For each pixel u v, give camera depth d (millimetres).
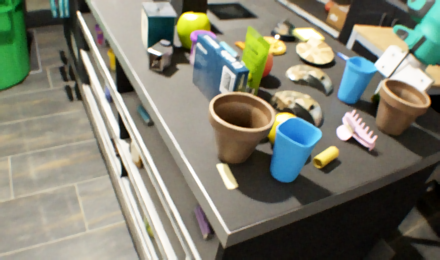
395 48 791
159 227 1024
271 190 579
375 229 931
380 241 1032
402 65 780
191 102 748
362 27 1270
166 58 818
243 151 583
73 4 1694
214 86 722
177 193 862
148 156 935
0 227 1437
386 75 814
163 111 709
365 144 689
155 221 1038
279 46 1006
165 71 835
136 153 1161
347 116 708
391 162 682
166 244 984
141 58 868
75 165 1786
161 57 798
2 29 1951
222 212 529
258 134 544
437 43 699
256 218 529
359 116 798
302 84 872
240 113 631
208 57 717
